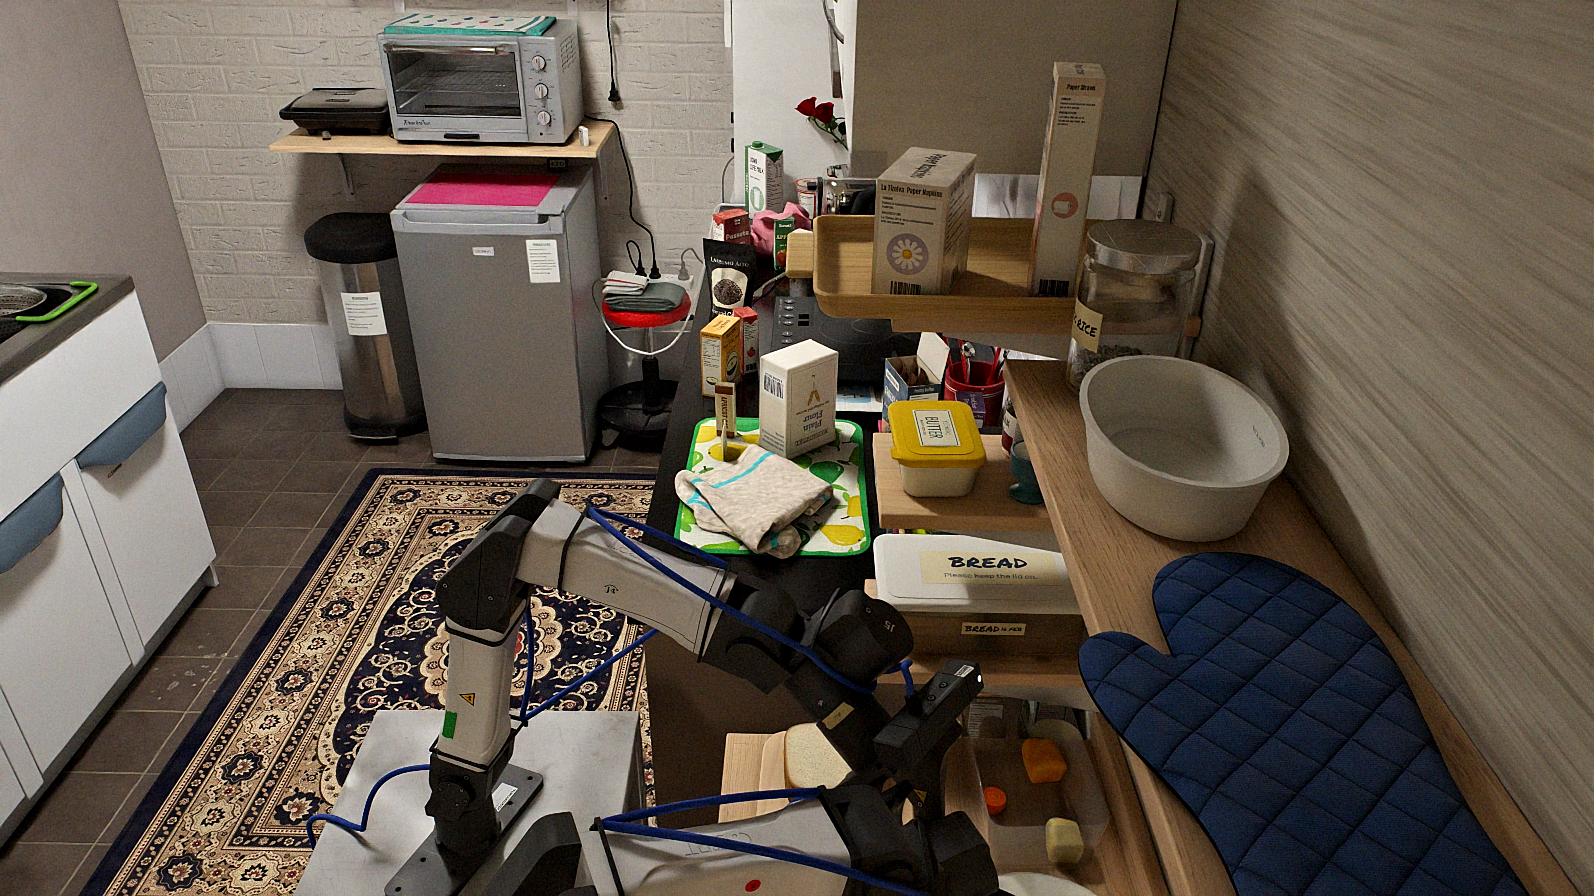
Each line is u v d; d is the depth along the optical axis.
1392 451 0.684
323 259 3.361
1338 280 0.758
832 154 2.909
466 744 1.091
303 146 3.170
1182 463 0.840
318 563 3.051
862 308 0.987
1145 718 0.579
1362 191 0.727
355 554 3.090
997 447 1.245
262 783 2.367
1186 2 1.074
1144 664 0.614
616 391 3.758
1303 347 0.809
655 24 3.330
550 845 0.707
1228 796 0.533
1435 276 0.641
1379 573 0.697
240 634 2.801
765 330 2.271
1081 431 0.888
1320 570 0.729
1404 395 0.672
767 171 2.773
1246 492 0.723
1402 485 0.672
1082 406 0.805
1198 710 0.584
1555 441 0.536
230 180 3.590
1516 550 0.564
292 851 2.215
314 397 3.914
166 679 2.653
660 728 1.602
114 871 2.168
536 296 3.207
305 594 2.932
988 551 1.290
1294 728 0.574
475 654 1.029
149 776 2.389
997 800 1.205
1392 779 0.545
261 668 2.679
